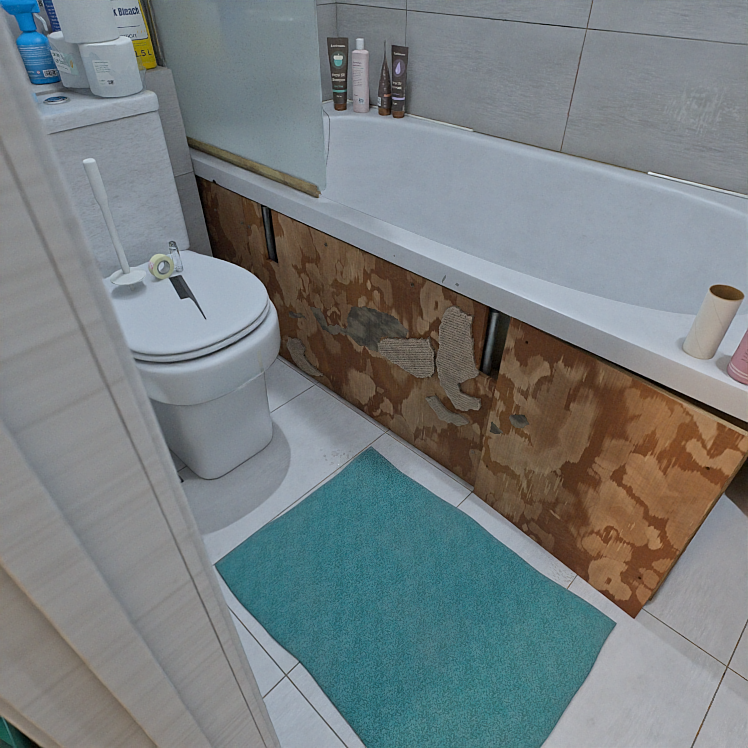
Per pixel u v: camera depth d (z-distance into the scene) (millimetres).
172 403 1126
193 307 1163
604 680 1013
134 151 1236
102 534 308
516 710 969
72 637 311
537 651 1048
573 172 1477
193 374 1075
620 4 1270
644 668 1029
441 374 1228
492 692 995
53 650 321
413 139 1784
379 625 1093
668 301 1379
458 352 1151
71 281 231
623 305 924
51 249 219
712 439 814
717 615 1105
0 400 232
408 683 1008
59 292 229
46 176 212
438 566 1191
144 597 359
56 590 287
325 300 1435
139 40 1339
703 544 1230
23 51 1223
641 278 1432
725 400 783
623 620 1099
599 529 1069
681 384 819
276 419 1557
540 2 1389
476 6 1510
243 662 516
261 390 1342
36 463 258
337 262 1317
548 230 1591
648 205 1367
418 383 1319
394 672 1023
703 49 1201
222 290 1216
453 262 1047
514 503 1239
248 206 1483
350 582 1164
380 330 1324
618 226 1441
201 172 1541
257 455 1452
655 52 1266
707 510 877
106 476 291
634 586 1061
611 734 946
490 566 1186
